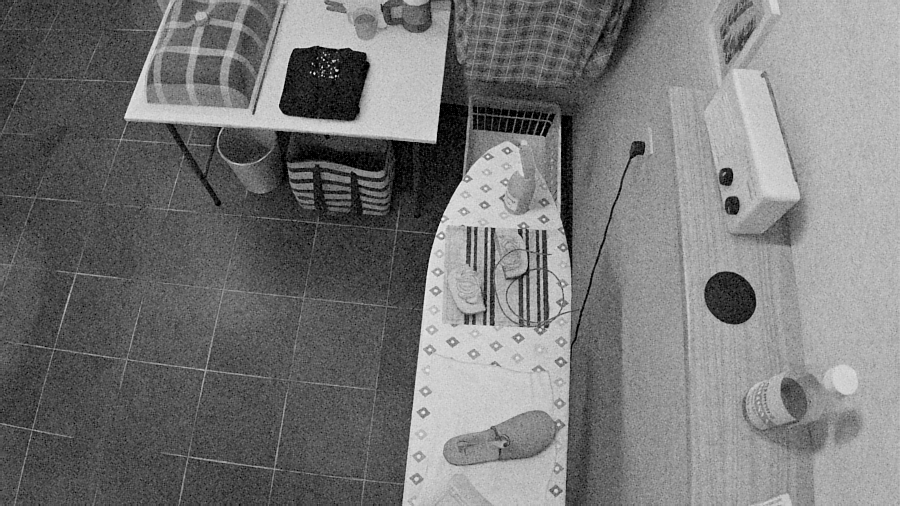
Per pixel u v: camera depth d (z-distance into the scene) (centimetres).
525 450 131.0
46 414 222.9
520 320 147.5
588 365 199.8
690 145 89.8
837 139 73.8
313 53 193.1
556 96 258.8
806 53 82.1
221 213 257.4
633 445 145.1
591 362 196.2
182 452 219.3
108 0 305.8
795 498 70.2
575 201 247.9
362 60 191.7
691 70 129.0
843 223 71.5
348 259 250.1
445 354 144.2
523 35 180.0
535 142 272.7
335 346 236.1
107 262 247.9
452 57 234.3
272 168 247.7
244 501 213.2
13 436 219.0
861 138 68.5
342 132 186.4
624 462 150.3
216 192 261.2
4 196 259.6
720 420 74.1
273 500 213.6
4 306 239.4
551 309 148.8
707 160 88.9
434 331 146.3
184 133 272.8
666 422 125.7
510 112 271.1
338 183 236.1
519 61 190.5
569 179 259.7
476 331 146.4
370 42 200.3
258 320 239.6
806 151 81.4
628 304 162.6
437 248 154.5
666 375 129.1
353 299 243.6
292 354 234.6
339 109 184.5
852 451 64.5
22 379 227.8
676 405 121.4
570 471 207.4
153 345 234.8
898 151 61.4
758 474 71.4
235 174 264.8
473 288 145.2
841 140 72.8
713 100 87.7
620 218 178.5
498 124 276.5
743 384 75.9
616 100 193.8
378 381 231.2
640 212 159.5
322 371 232.3
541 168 267.5
